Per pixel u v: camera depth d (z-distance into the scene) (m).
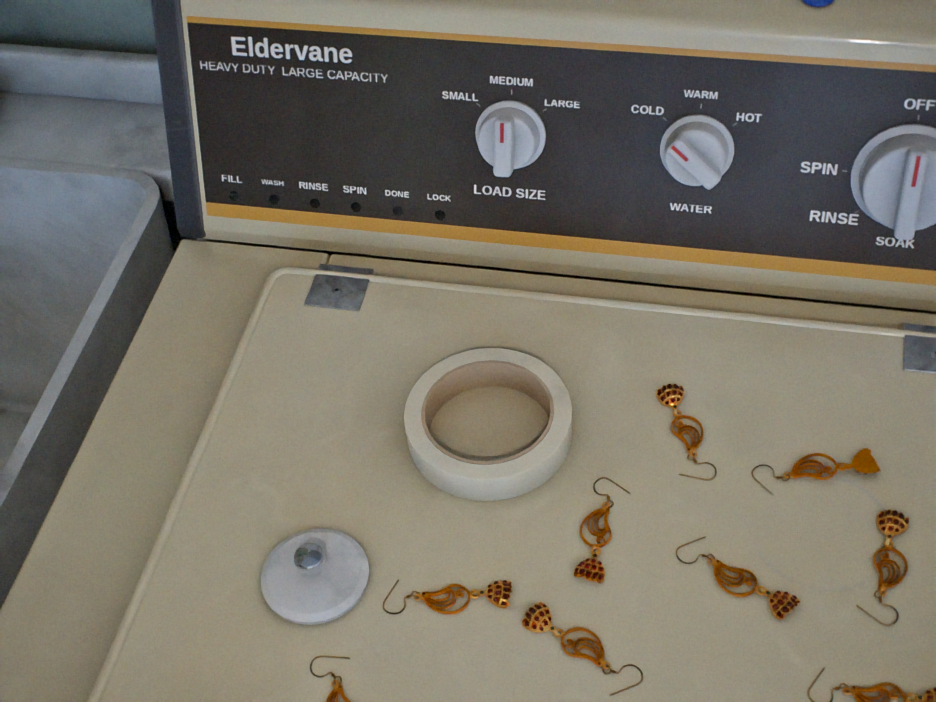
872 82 0.841
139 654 0.766
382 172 0.948
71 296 1.249
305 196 0.972
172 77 0.947
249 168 0.971
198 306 0.968
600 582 0.770
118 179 1.123
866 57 0.836
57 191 1.149
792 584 0.762
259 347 0.911
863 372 0.857
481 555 0.791
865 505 0.792
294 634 0.766
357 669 0.749
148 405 0.911
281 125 0.948
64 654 0.792
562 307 0.913
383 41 0.901
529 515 0.806
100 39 1.174
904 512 0.787
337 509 0.820
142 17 1.145
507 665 0.743
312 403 0.876
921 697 0.709
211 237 1.011
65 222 1.176
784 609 0.745
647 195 0.912
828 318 0.915
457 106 0.911
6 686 0.782
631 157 0.901
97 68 1.160
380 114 0.927
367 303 0.930
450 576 0.783
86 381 1.014
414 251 0.975
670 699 0.723
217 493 0.835
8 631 0.805
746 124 0.873
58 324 1.284
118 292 1.047
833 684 0.721
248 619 0.775
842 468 0.806
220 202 0.990
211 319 0.959
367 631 0.764
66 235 1.188
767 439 0.829
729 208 0.904
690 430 0.836
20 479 0.933
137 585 0.795
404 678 0.743
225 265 0.993
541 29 0.873
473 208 0.946
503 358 0.856
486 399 0.866
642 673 0.734
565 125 0.901
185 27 0.929
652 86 0.874
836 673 0.725
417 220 0.961
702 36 0.852
